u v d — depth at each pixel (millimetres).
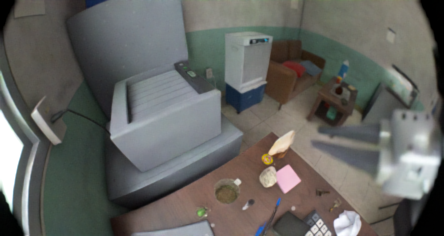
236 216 307
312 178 365
